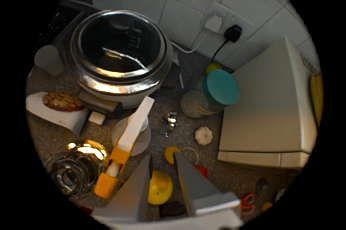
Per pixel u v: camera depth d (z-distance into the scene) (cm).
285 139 21.8
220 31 42.0
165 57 26.9
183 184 10.4
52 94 27.4
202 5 36.8
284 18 31.7
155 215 29.7
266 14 33.0
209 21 37.7
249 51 46.4
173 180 34.2
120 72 22.2
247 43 43.7
